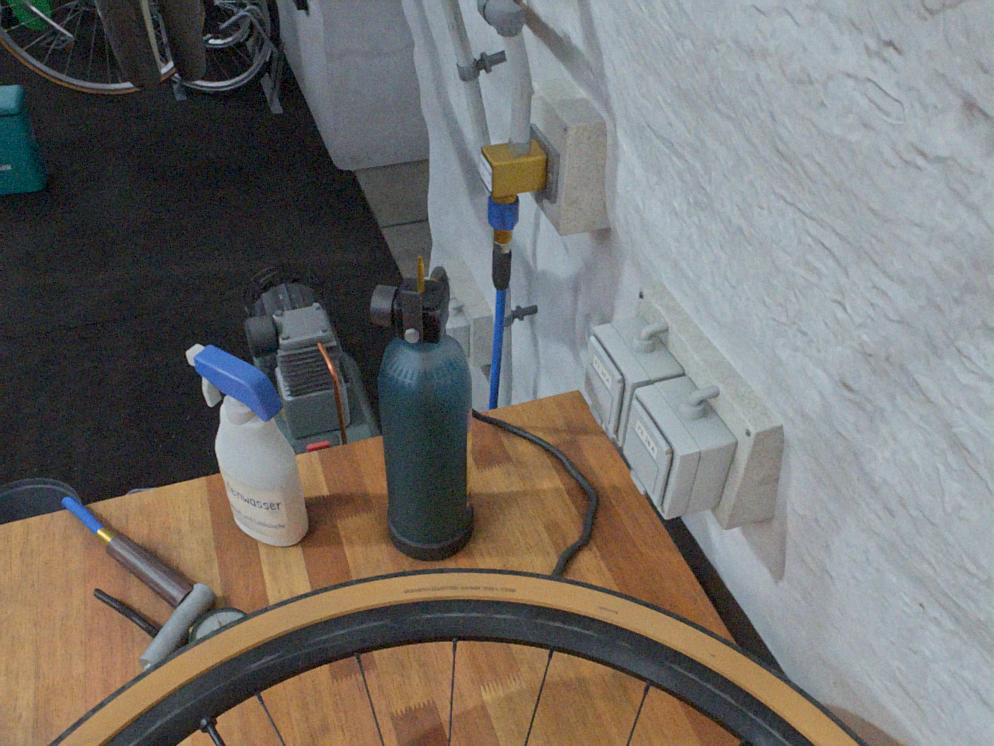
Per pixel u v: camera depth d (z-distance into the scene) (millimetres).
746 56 509
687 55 590
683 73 616
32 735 780
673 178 740
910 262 468
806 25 447
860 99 434
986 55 339
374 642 677
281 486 866
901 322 498
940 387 485
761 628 902
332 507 970
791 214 567
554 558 928
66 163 3141
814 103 469
